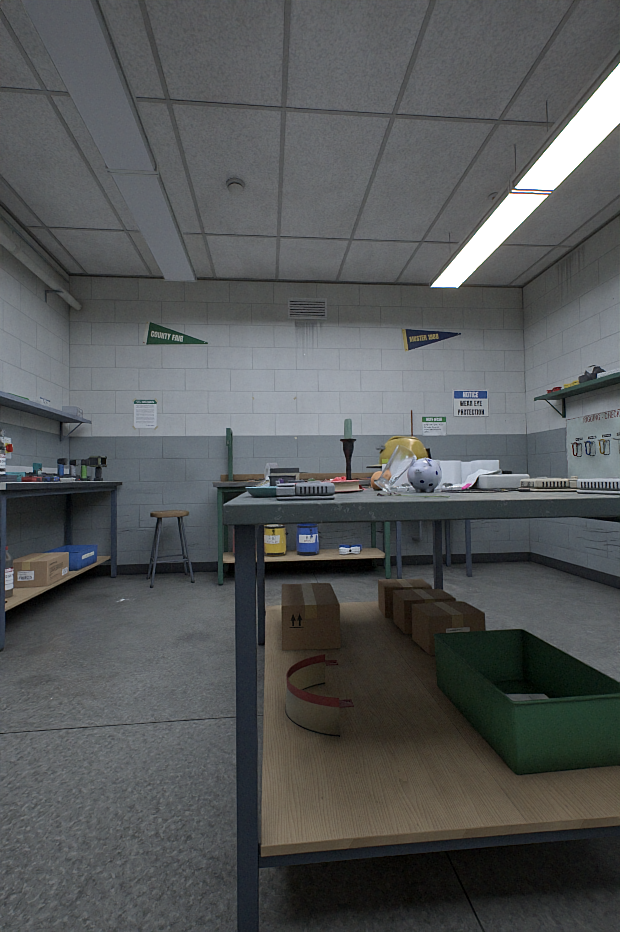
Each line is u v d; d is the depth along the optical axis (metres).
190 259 3.195
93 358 4.130
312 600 1.806
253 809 0.817
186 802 1.196
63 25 1.531
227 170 2.781
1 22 1.891
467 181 2.921
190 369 4.210
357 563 4.294
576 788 0.957
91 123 1.940
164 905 0.912
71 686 1.882
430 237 3.589
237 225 3.377
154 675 1.971
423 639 1.722
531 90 2.249
